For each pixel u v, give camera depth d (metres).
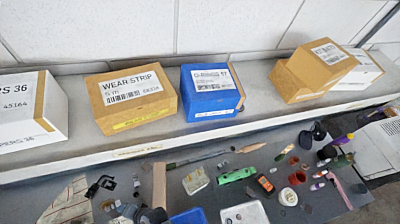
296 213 1.081
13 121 0.333
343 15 0.666
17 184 0.902
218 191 1.073
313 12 0.612
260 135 1.341
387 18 0.732
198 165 1.138
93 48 0.490
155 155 1.126
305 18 0.624
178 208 0.989
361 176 1.372
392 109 1.781
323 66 0.500
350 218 1.998
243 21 0.560
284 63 0.608
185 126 0.502
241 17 0.546
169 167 1.070
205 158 1.155
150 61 0.580
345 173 1.289
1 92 0.359
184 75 0.472
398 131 1.250
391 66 0.878
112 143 0.442
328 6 0.610
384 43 0.925
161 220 0.623
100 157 0.430
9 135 0.352
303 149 1.339
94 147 0.429
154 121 0.494
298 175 1.182
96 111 0.394
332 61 0.518
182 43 0.560
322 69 0.504
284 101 0.622
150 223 0.599
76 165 0.427
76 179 0.979
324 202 1.147
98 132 0.451
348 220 1.982
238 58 0.692
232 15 0.531
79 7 0.402
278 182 1.167
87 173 1.006
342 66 0.513
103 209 0.928
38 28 0.412
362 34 0.800
